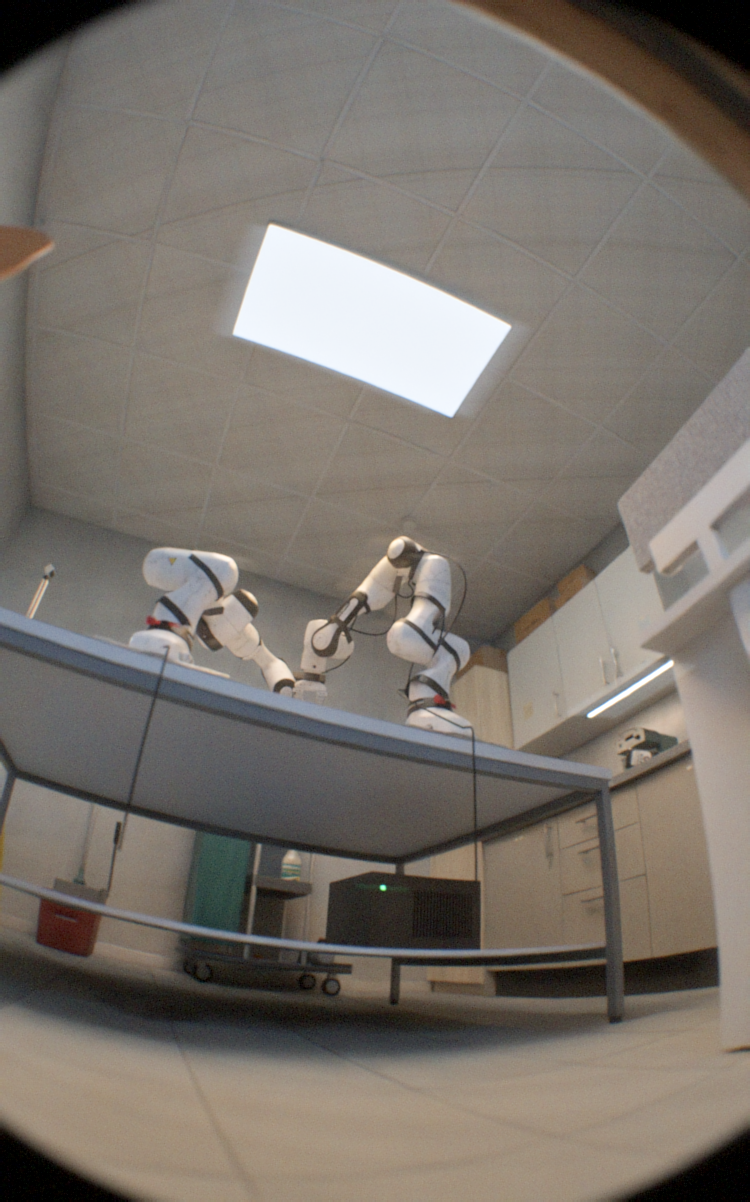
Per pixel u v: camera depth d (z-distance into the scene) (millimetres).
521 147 1661
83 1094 330
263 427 2923
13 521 3152
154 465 3151
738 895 603
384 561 1841
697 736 792
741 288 1979
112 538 3585
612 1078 511
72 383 2648
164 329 2420
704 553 777
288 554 3769
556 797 1537
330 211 1958
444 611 1601
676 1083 417
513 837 2568
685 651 872
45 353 2473
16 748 1566
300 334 2423
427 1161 297
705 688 804
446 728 1313
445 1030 1155
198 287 2245
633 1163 230
